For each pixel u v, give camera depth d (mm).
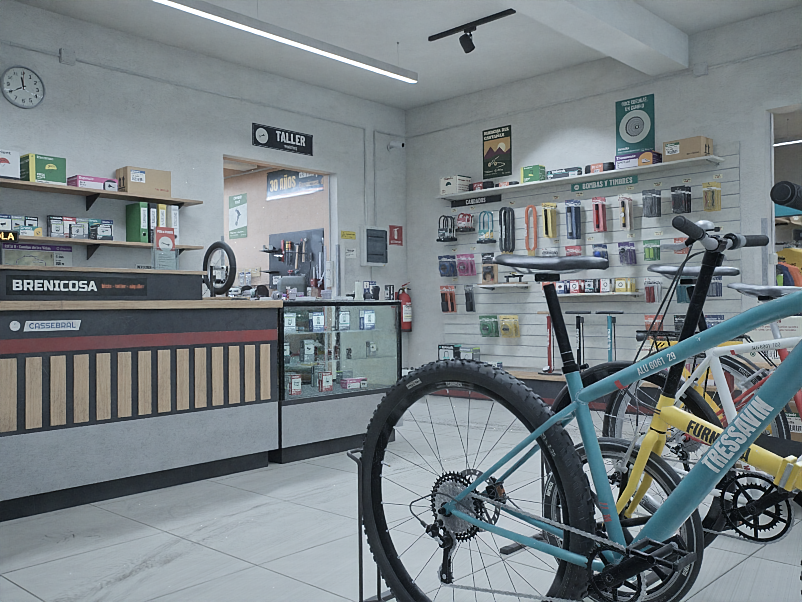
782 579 2400
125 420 3511
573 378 1663
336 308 5296
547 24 5014
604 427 3202
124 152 5757
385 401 2044
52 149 5369
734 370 2870
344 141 7429
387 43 6060
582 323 6433
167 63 6039
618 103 6397
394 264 7920
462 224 7289
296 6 5309
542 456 2751
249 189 10014
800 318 3122
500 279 7203
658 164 5891
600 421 5634
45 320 3258
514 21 5639
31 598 2322
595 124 6545
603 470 1625
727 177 5771
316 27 5703
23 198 5220
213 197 6319
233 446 3935
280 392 4177
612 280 6289
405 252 8049
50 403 3261
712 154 5804
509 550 2640
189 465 3805
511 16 5542
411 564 2550
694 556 1383
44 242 5270
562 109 6768
